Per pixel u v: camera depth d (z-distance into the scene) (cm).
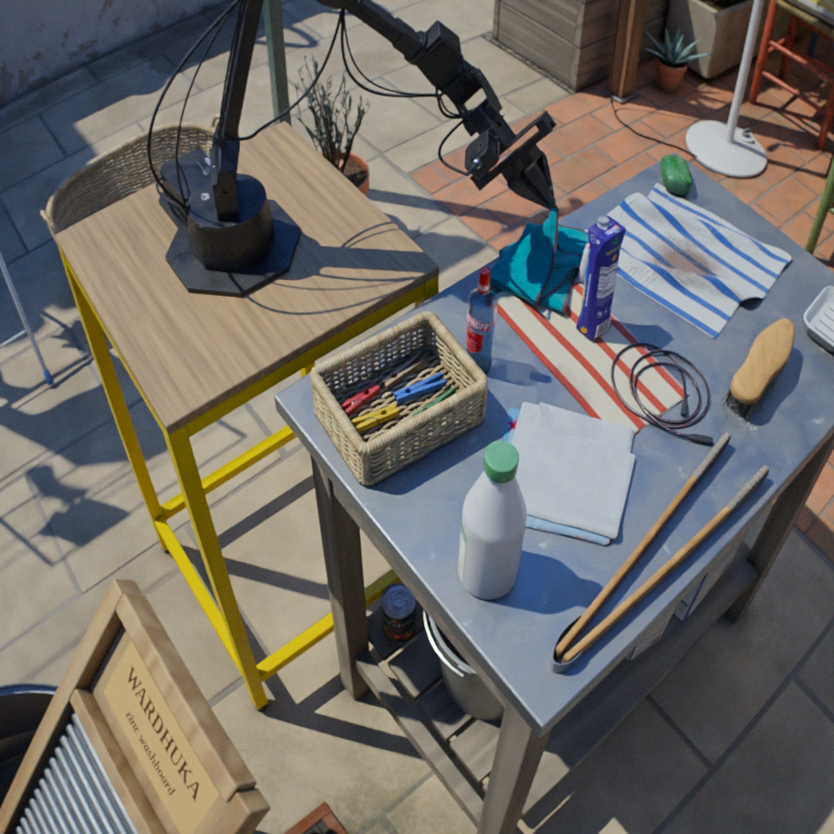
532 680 92.3
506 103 312.6
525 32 326.0
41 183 285.1
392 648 162.0
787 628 185.3
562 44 312.5
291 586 192.6
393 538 103.1
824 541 199.3
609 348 121.8
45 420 220.5
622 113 310.8
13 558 194.9
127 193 259.8
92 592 190.2
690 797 163.1
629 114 310.6
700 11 310.6
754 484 104.8
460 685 144.3
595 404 115.6
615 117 308.9
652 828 159.2
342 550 136.5
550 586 99.3
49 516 202.3
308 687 178.1
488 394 116.7
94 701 94.2
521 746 105.5
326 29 348.2
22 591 189.6
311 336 118.6
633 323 125.2
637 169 289.1
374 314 124.2
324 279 125.6
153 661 86.1
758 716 173.1
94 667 94.1
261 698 170.4
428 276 127.1
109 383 155.7
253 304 122.4
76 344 237.7
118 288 124.7
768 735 170.1
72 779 94.3
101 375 153.4
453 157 290.5
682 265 133.1
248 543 199.1
